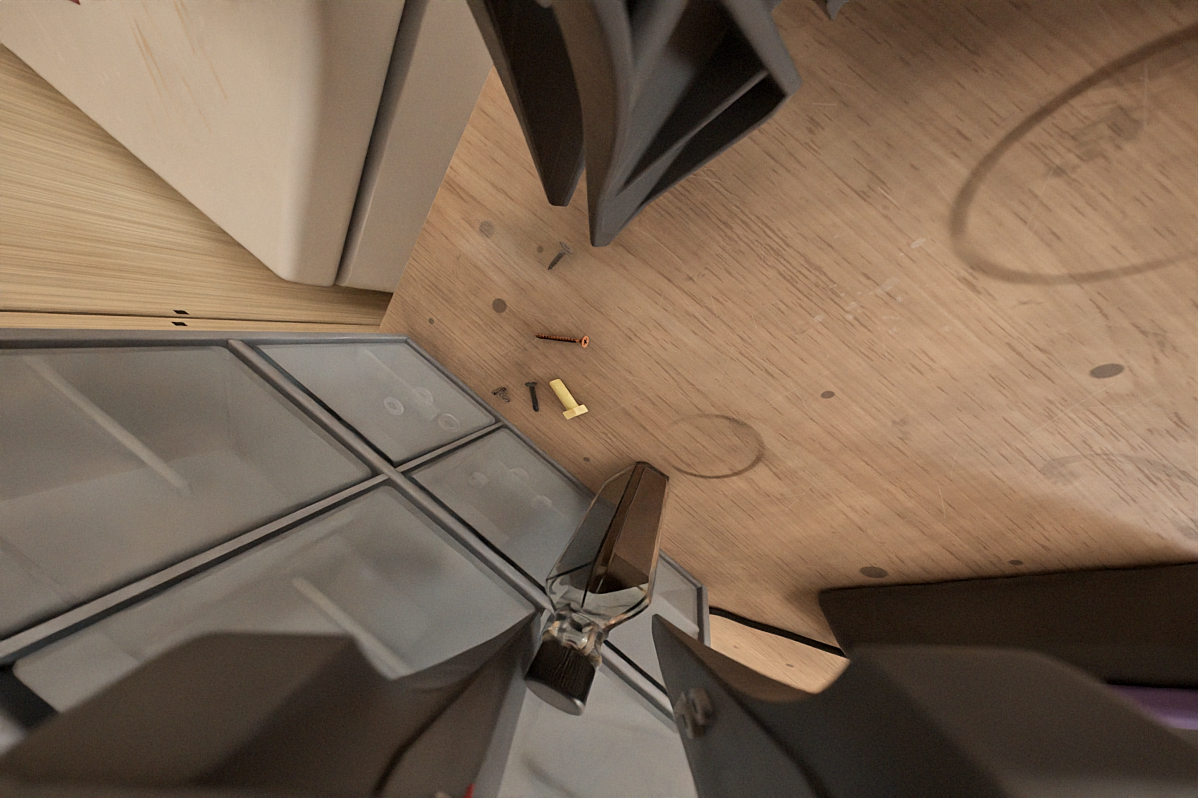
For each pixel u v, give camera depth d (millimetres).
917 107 90
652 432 181
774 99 75
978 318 106
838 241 110
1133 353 96
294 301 390
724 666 60
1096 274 91
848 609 164
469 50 237
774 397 144
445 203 163
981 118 87
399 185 297
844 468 147
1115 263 89
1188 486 105
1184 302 88
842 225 108
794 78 68
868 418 133
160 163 300
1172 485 106
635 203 110
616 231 124
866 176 100
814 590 189
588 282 153
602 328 162
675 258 133
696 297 137
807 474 156
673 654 79
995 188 91
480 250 168
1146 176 81
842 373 129
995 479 126
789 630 214
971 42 82
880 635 146
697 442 172
